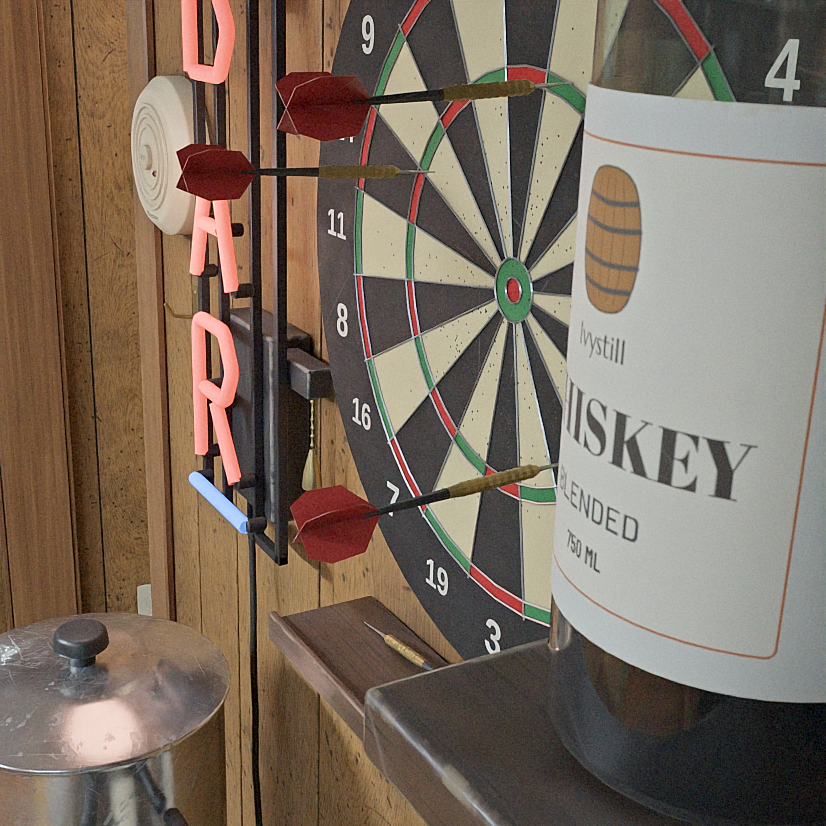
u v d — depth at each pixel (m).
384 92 0.678
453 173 0.627
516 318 0.595
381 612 0.847
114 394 2.230
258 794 1.046
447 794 0.263
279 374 0.861
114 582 2.345
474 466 0.648
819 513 0.217
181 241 1.131
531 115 0.562
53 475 2.167
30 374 2.091
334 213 0.754
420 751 0.272
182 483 1.230
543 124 0.555
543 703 0.290
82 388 2.196
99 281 2.153
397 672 0.772
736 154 0.203
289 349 0.888
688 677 0.234
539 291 0.575
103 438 2.245
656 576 0.232
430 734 0.276
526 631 0.627
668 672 0.236
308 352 0.902
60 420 2.143
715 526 0.223
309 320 0.905
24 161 1.981
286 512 0.899
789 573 0.221
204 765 0.882
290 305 0.932
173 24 1.070
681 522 0.226
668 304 0.217
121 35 2.045
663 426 0.224
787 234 0.203
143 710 0.856
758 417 0.214
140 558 2.358
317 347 0.900
